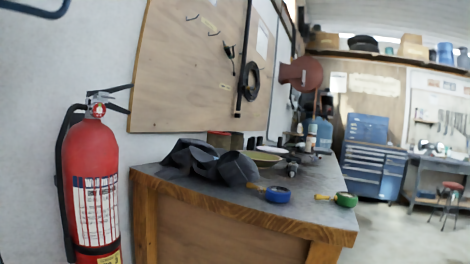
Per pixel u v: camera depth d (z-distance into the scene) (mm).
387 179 2589
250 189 525
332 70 3397
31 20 285
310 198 488
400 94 2852
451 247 1265
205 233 527
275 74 1968
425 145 2294
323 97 3064
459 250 1166
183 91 771
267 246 450
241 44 1161
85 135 356
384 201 2884
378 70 3018
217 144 850
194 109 851
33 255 323
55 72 367
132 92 570
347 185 2877
